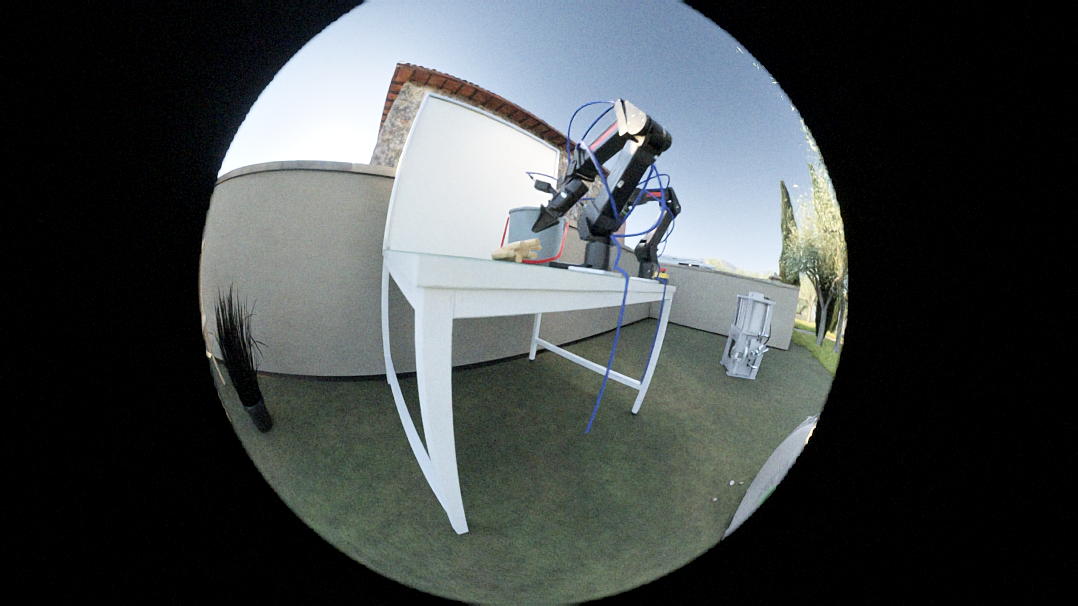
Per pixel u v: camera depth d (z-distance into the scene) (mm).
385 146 3773
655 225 350
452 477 246
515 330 1801
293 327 686
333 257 849
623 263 2991
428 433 225
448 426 235
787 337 1596
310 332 773
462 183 1182
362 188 887
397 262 315
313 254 757
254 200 353
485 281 233
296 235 657
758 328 1176
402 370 1205
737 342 1336
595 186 9451
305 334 747
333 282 866
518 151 1387
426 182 1041
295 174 552
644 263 696
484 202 1302
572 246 2121
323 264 810
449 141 1060
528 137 1416
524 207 935
